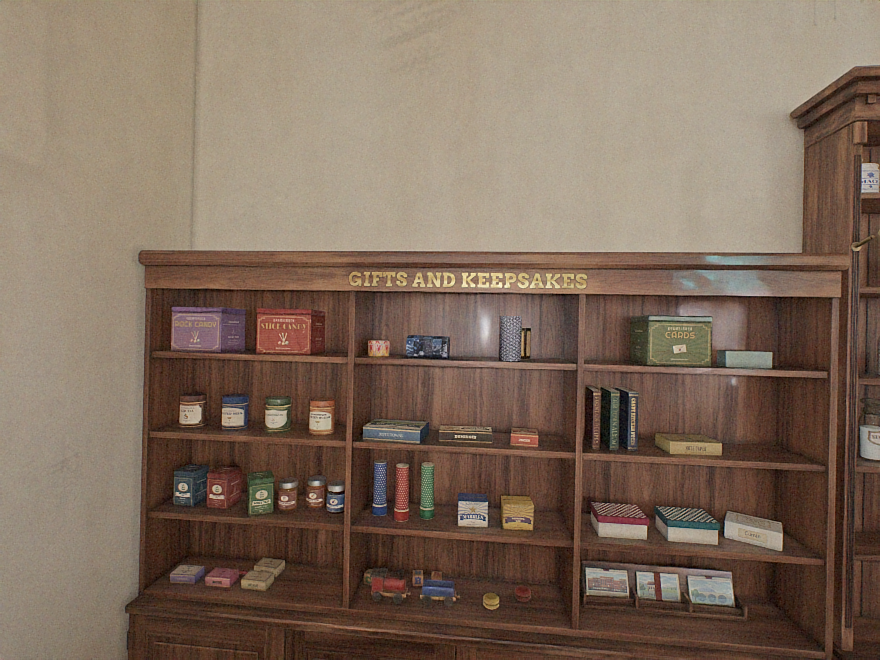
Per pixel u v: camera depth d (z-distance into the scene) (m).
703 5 1.639
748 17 1.623
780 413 1.557
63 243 1.283
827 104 1.439
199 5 1.849
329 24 1.789
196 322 1.603
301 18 1.802
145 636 1.518
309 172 1.795
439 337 1.547
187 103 1.798
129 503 1.546
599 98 1.677
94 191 1.381
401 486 1.544
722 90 1.631
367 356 1.567
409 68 1.754
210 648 1.495
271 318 1.572
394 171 1.758
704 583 1.537
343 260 1.465
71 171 1.303
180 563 1.747
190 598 1.547
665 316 1.431
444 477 1.702
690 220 1.641
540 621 1.446
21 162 1.163
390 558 1.722
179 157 1.759
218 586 1.598
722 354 1.484
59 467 1.286
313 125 1.794
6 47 1.121
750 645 1.356
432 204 1.742
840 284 1.327
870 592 1.540
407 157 1.753
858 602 1.544
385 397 1.727
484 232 1.720
